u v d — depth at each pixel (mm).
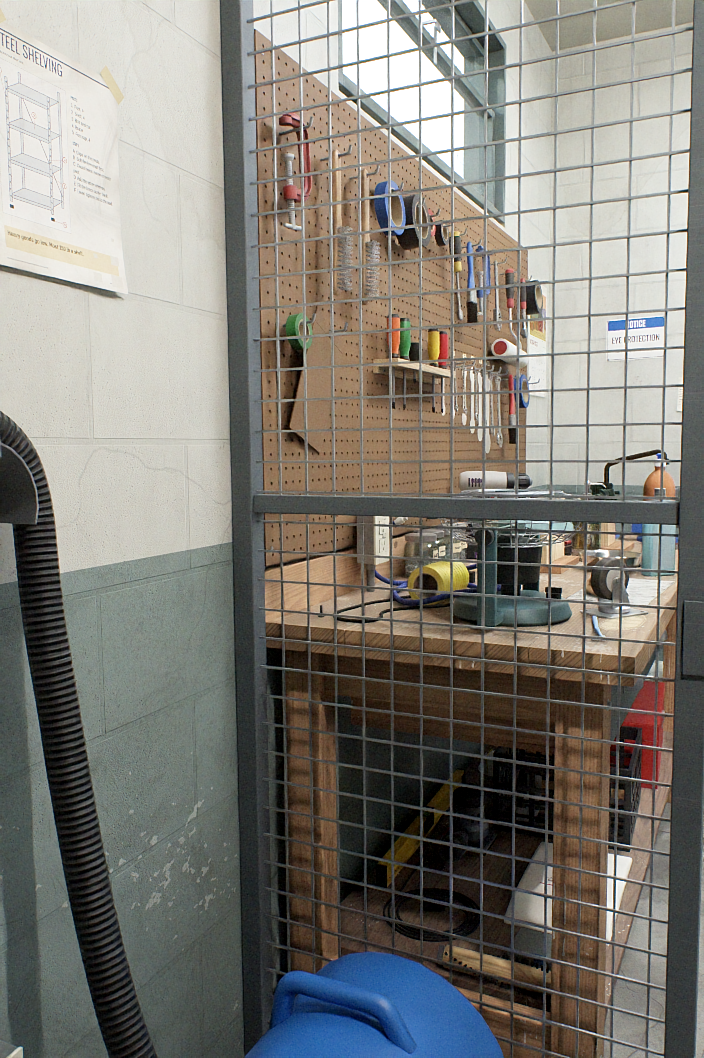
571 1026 1371
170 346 1273
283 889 1638
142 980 1265
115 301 1163
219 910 1443
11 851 1032
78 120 1088
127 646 1209
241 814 1481
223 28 1353
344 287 1618
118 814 1204
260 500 1412
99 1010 933
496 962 1516
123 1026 929
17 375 1016
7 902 1029
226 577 1427
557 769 1246
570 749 1330
